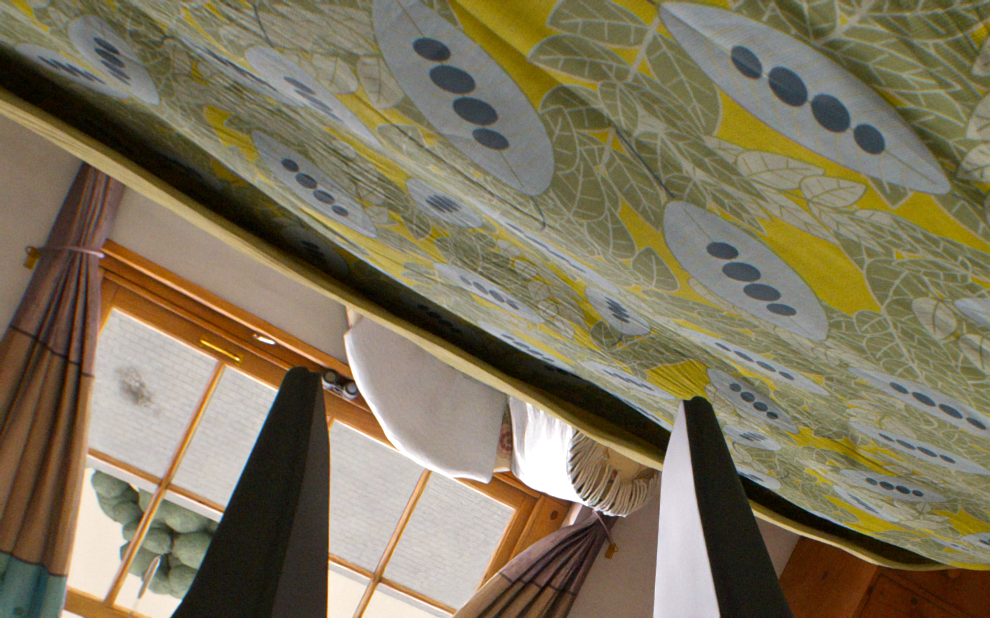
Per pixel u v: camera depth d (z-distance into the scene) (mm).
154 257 2524
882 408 477
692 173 307
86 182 2342
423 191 518
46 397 2403
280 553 85
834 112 234
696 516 97
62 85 688
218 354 2717
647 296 445
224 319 2690
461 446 2716
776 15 208
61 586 2500
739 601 90
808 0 198
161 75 515
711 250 352
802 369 466
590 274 463
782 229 314
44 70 662
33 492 2446
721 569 92
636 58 260
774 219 310
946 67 197
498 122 328
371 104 360
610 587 3150
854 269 316
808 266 331
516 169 353
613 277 435
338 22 311
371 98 355
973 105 204
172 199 749
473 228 539
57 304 2384
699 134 282
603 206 352
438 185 484
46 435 2429
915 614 2983
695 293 401
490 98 317
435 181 455
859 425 547
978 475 540
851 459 632
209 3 339
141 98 565
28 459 2418
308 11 312
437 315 828
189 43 476
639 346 602
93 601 2734
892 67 205
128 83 545
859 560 2984
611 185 336
